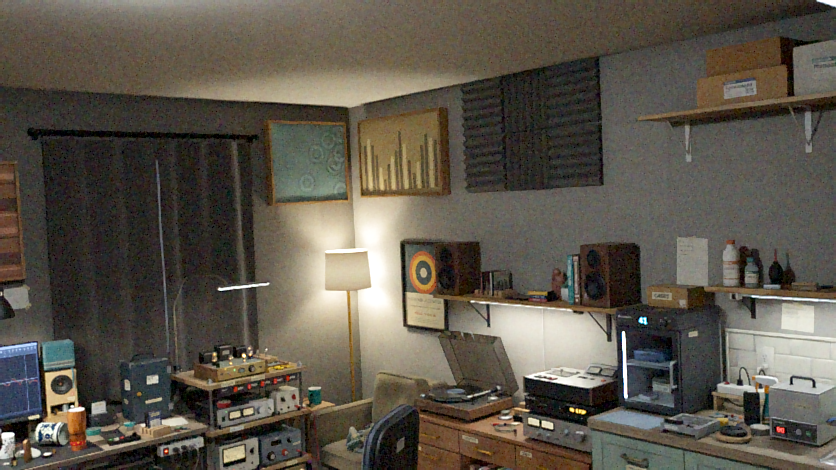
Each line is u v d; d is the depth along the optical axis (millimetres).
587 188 3890
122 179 4249
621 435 3161
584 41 3391
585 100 3838
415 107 4796
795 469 2631
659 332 3211
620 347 3356
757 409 3019
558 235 4042
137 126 4346
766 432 2918
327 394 5187
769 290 3032
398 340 5055
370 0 2554
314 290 5118
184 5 2513
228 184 4631
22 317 3962
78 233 4061
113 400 4216
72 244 4055
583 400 3486
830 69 2812
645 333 3261
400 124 4814
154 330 4347
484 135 4359
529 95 4089
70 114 4113
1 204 3840
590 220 3889
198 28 2833
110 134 4190
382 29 2983
